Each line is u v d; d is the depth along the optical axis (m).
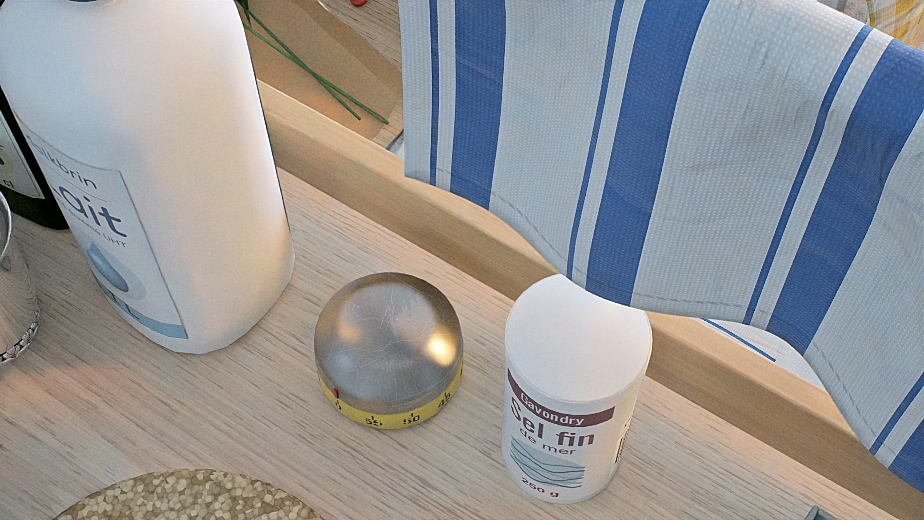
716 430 0.629
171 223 0.544
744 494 0.613
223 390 0.640
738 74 0.337
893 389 0.396
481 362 0.647
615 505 0.611
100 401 0.638
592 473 0.585
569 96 0.394
